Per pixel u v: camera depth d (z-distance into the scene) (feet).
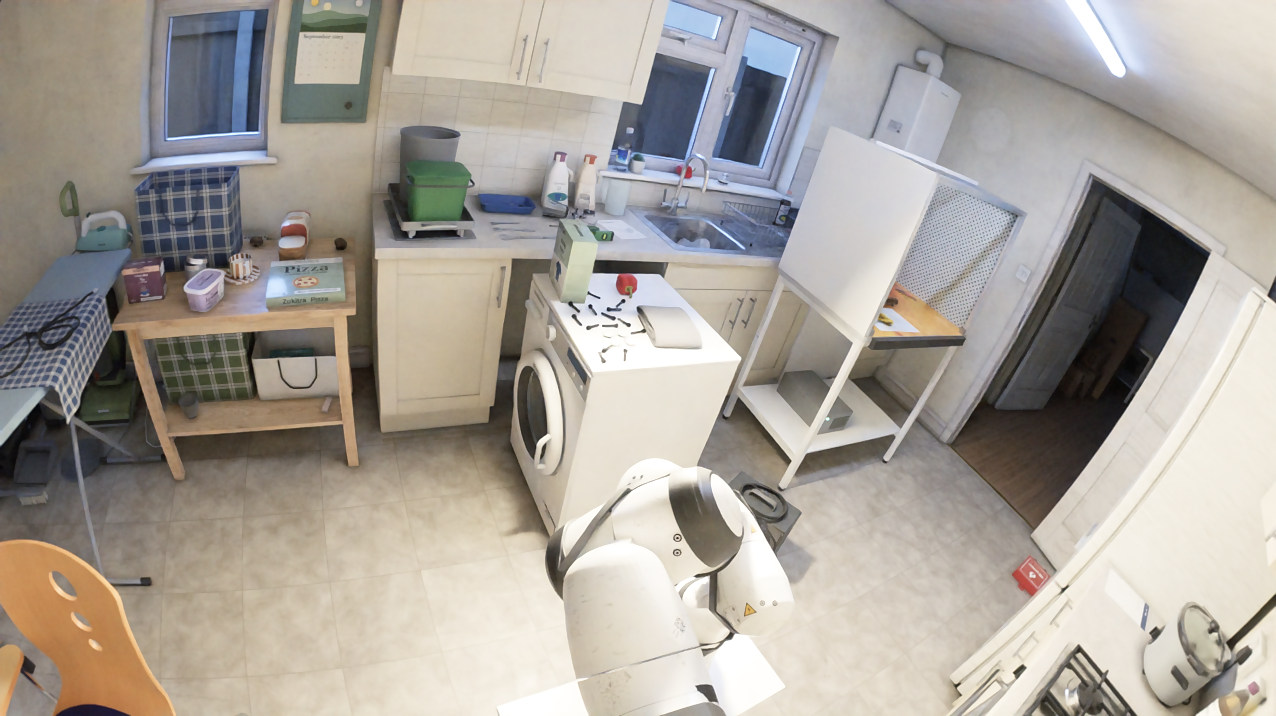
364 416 7.394
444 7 5.015
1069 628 3.148
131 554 4.161
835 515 8.203
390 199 6.744
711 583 2.524
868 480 9.168
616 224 7.858
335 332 5.435
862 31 8.657
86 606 1.930
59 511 3.936
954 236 8.276
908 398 11.667
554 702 4.752
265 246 5.875
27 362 2.533
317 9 4.975
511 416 8.313
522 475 7.357
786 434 8.447
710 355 5.729
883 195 6.316
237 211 5.310
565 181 7.614
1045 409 14.209
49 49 3.018
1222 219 5.196
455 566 5.846
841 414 8.607
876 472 9.426
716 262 7.860
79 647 1.985
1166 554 3.417
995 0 5.342
